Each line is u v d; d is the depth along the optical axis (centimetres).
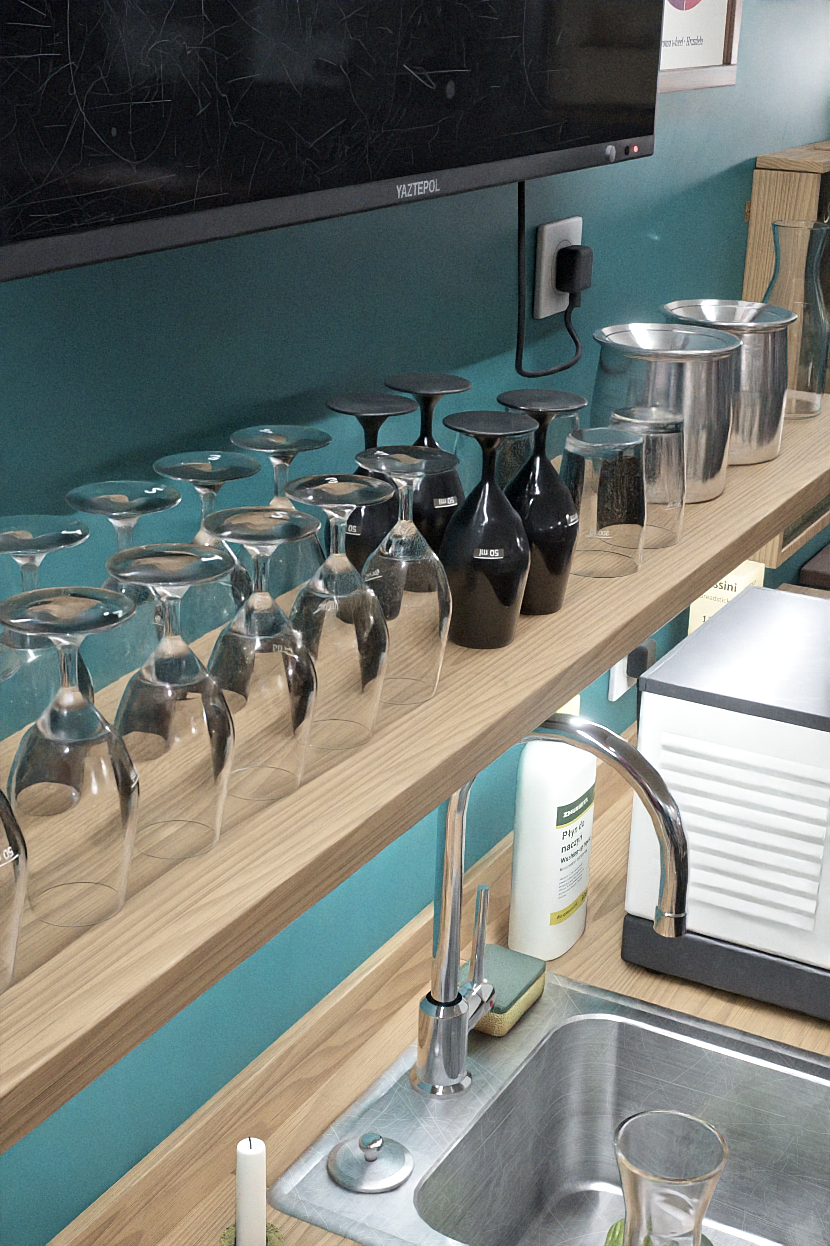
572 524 127.7
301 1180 138.6
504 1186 153.9
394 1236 132.8
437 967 146.7
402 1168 139.3
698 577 142.1
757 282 212.6
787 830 156.0
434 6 120.9
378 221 134.4
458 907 144.9
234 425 122.4
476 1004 151.8
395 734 108.7
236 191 104.6
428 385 129.8
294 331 126.9
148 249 98.3
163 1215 131.4
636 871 165.0
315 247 127.2
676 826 132.5
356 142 115.4
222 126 102.1
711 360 154.4
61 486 107.1
